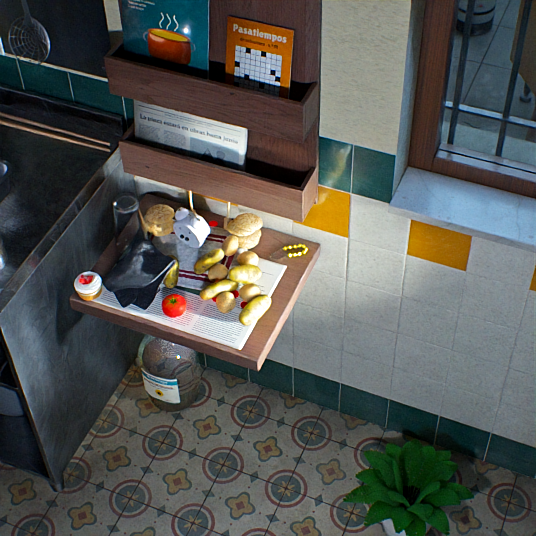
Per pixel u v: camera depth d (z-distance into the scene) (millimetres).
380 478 2542
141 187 2575
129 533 2680
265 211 2281
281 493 2753
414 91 2139
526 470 2752
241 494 2754
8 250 2178
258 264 2390
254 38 2034
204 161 2264
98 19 2210
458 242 2245
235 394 2990
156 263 2344
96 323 2582
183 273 2370
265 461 2826
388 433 2881
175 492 2763
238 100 2071
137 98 2192
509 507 2706
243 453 2846
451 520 2684
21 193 2306
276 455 2838
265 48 2036
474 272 2291
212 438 2883
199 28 2062
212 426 2912
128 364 2862
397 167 2198
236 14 2026
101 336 2634
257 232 2425
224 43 2094
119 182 2480
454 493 2484
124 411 2957
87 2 2188
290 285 2341
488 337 2429
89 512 2727
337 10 1942
